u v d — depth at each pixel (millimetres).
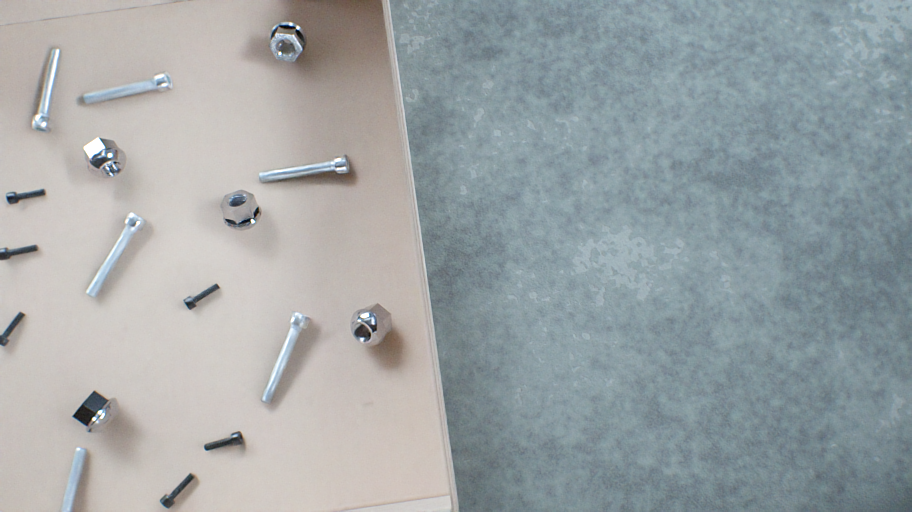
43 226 501
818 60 521
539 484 467
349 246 496
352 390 477
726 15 529
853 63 521
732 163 507
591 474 468
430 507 411
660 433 472
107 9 532
